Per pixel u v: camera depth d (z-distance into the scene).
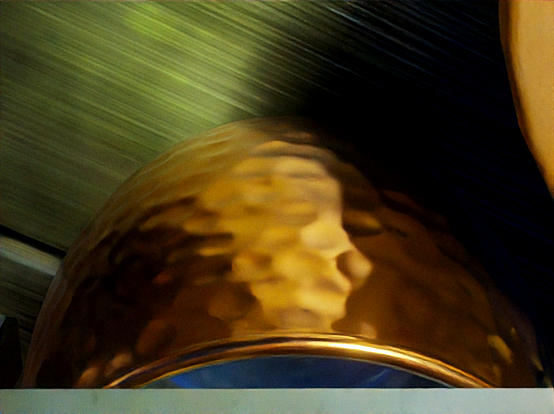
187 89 0.239
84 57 0.235
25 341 0.278
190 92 0.239
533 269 0.260
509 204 0.251
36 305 0.272
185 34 0.232
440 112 0.239
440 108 0.239
